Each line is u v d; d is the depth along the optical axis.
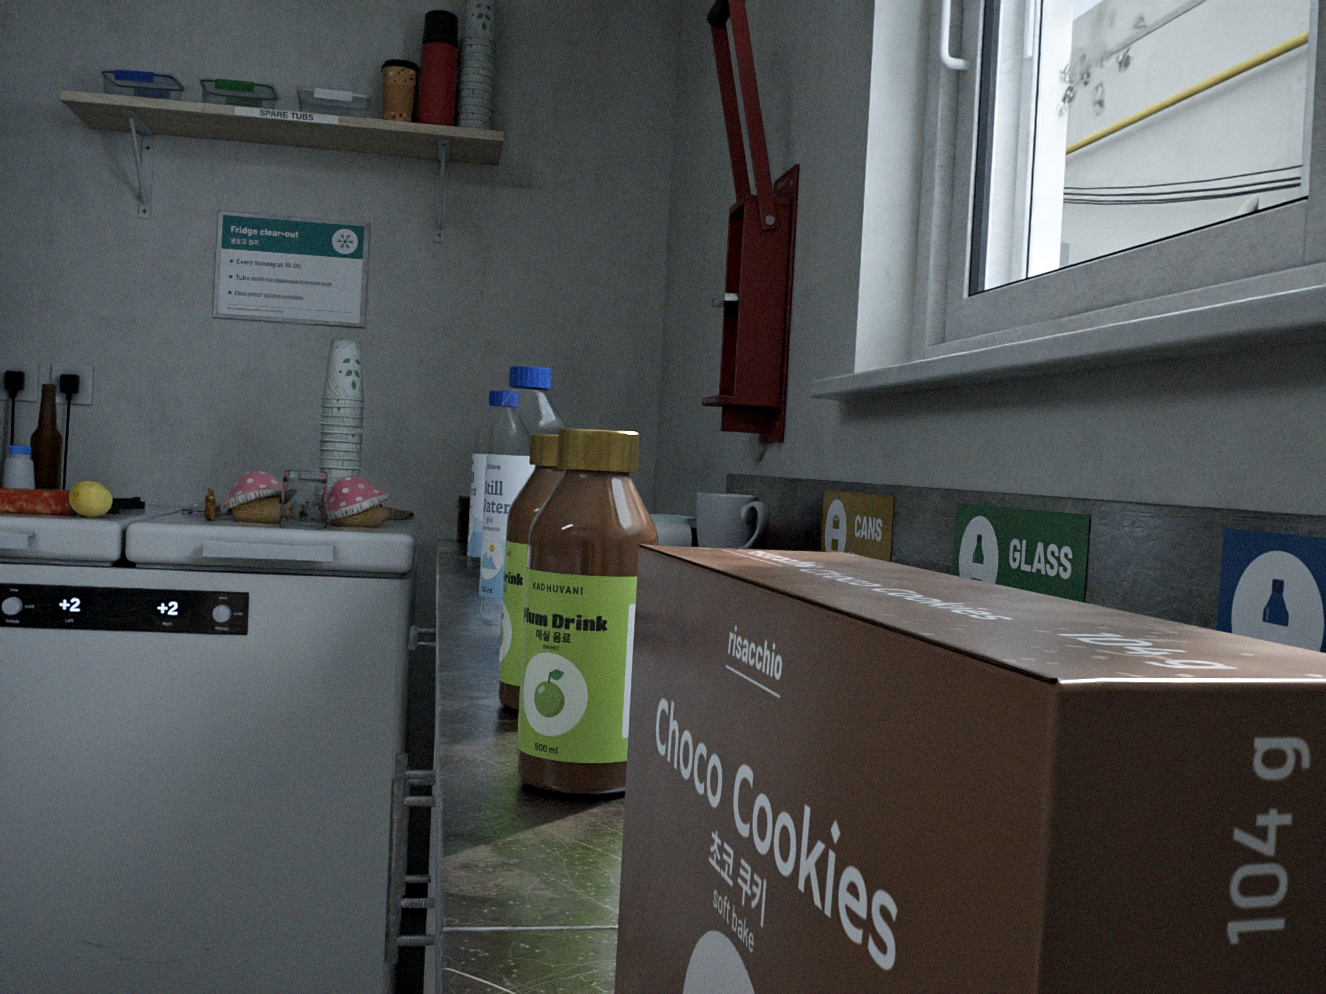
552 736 0.501
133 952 1.985
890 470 1.362
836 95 1.617
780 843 0.168
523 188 2.745
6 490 1.994
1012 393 1.079
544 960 0.336
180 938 1.998
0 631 1.927
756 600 0.185
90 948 1.972
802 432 1.698
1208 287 0.920
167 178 2.606
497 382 2.753
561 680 0.499
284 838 2.022
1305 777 0.116
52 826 1.954
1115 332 0.823
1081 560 0.917
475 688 0.726
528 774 0.509
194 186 2.617
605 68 2.767
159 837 1.985
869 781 0.143
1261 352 0.749
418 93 2.694
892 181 1.495
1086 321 1.096
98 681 1.958
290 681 2.013
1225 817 0.113
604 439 0.506
